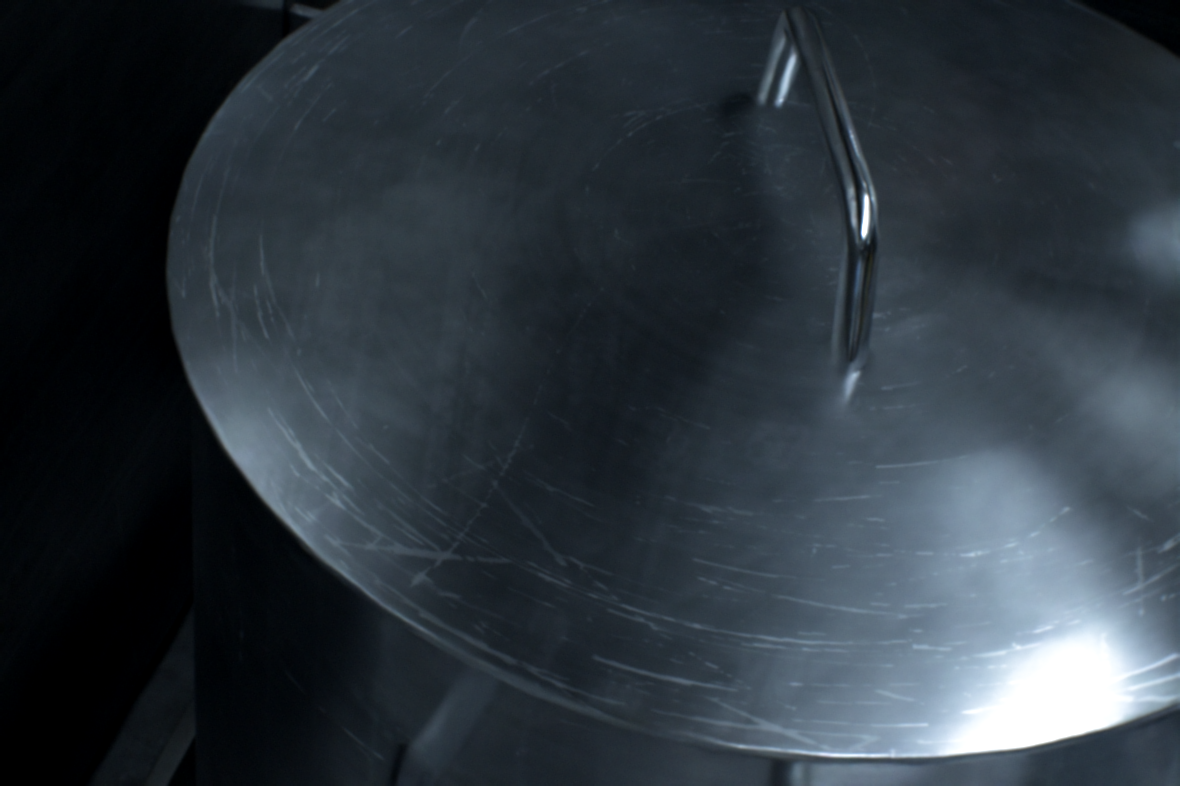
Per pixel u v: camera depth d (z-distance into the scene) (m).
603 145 0.660
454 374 0.602
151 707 0.916
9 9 0.701
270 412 0.598
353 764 0.617
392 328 0.613
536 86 0.678
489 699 0.570
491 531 0.574
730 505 0.579
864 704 0.552
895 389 0.606
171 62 0.833
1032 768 0.568
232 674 0.659
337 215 0.642
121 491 0.904
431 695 0.580
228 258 0.634
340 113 0.673
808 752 0.544
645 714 0.547
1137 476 0.600
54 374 0.811
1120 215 0.663
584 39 0.696
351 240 0.635
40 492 0.828
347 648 0.594
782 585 0.568
